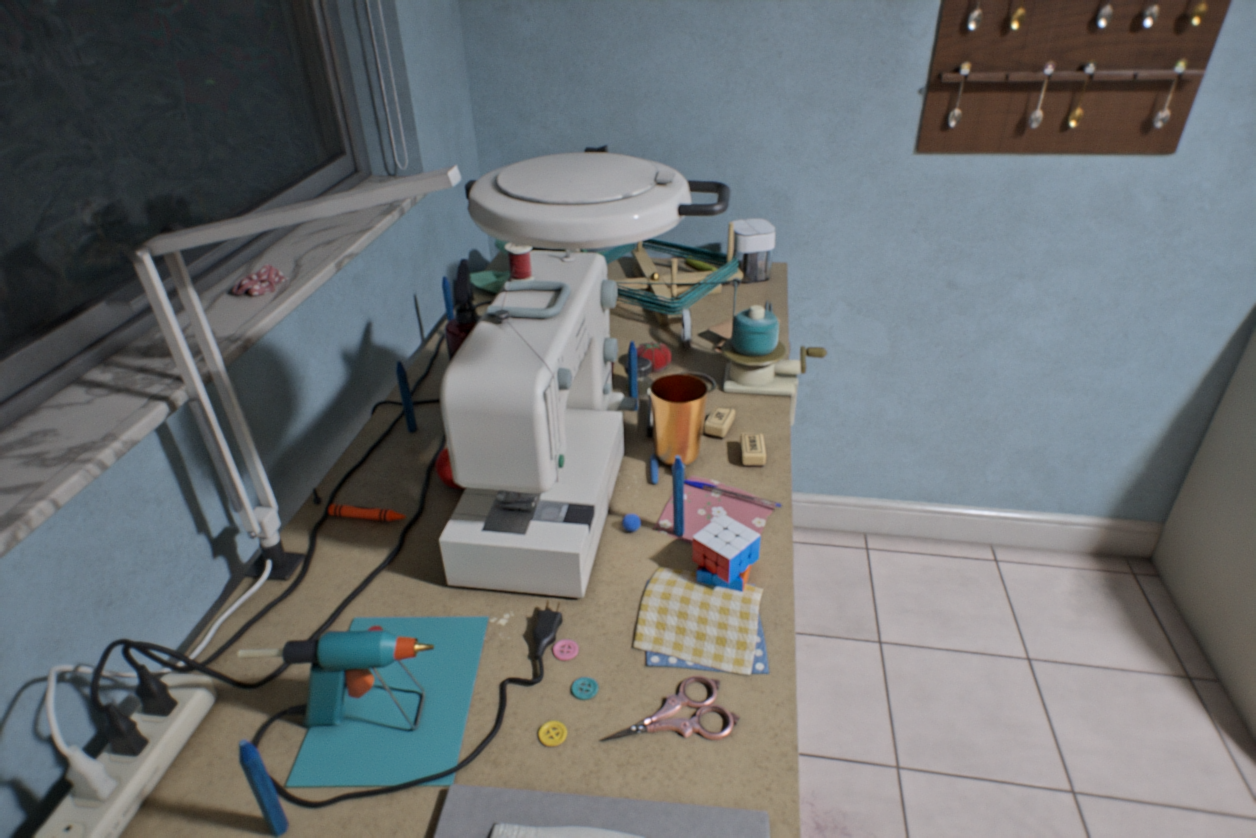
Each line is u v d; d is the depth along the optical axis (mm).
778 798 714
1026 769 1566
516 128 1714
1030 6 1451
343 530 1026
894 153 1625
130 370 895
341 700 773
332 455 1223
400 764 748
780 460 1131
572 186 628
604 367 1115
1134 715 1664
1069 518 2019
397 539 1010
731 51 1570
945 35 1494
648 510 1046
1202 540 1814
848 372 1904
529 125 1707
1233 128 1516
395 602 920
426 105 1479
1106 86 1500
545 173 657
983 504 2047
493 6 1593
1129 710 1673
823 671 1764
